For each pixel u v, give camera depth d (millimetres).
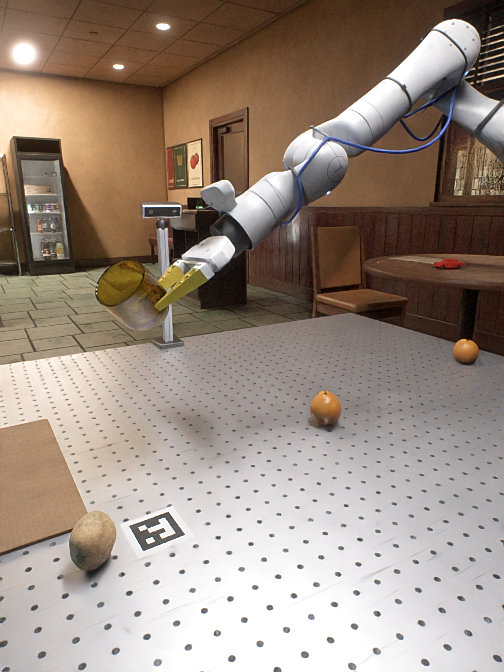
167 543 480
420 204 3767
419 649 365
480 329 3458
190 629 383
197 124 6999
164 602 413
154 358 1051
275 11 4786
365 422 742
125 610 401
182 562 455
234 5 4638
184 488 572
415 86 744
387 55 3839
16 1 4529
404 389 873
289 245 5393
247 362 1022
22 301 5251
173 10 4752
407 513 525
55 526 499
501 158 809
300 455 646
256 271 6112
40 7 4670
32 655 362
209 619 392
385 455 645
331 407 709
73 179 7600
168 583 430
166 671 349
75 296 5523
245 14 4861
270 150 5464
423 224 3761
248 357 1055
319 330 1276
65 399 833
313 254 3078
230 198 656
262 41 5296
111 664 354
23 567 449
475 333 3496
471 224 3401
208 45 5815
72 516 515
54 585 428
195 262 686
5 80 6839
